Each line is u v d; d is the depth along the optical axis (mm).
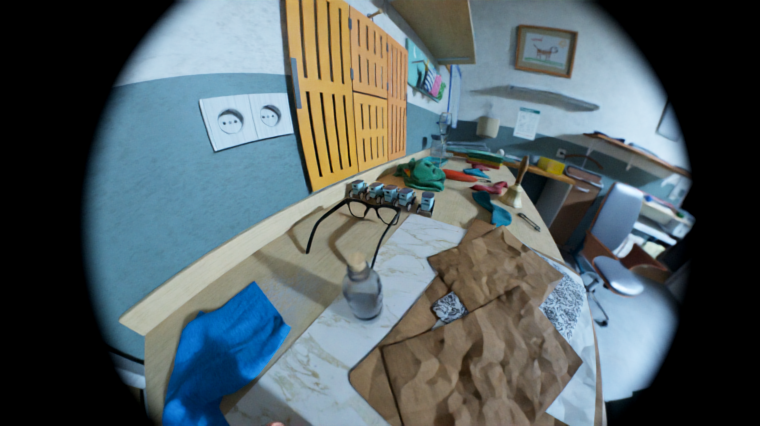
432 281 212
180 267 145
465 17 310
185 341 95
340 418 84
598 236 669
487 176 655
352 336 150
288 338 141
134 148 66
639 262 443
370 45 302
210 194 173
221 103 137
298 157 299
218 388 70
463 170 693
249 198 235
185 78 86
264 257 247
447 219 349
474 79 1085
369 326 161
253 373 98
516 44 720
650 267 776
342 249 271
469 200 437
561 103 784
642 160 461
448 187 523
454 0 241
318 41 200
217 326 126
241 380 87
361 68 317
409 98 617
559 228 1165
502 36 735
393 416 86
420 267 234
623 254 668
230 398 75
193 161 138
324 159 339
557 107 822
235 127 178
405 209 389
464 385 102
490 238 278
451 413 84
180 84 84
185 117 108
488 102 1141
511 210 389
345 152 389
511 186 406
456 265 231
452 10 288
